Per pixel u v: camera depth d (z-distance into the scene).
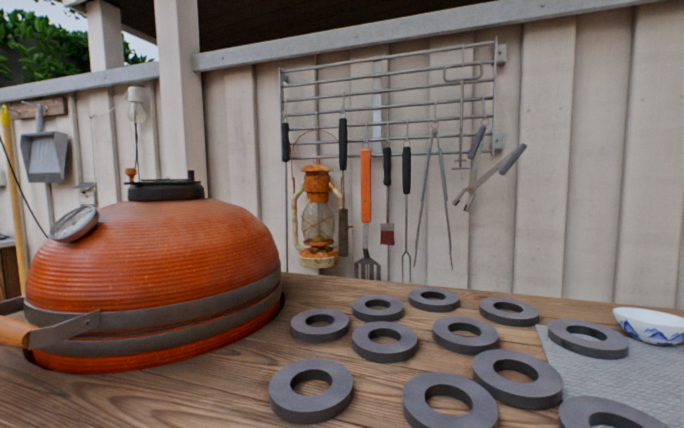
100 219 0.504
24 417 0.359
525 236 0.865
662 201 0.761
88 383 0.418
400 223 0.996
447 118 0.854
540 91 0.821
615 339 0.478
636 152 0.769
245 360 0.467
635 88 0.757
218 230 0.541
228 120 1.141
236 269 0.531
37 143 1.467
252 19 2.182
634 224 0.783
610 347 0.456
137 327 0.448
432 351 0.485
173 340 0.467
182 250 0.486
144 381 0.421
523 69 0.829
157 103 1.269
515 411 0.359
